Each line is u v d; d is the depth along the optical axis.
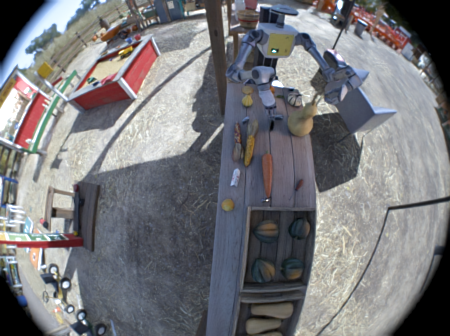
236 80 0.884
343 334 0.654
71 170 1.807
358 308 0.775
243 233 0.703
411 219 0.943
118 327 0.994
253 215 0.713
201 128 1.707
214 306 0.589
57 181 1.801
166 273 1.269
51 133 2.327
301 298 0.474
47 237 0.861
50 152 2.097
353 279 0.968
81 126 2.085
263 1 3.571
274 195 0.742
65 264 1.317
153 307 1.135
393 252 0.903
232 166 0.810
